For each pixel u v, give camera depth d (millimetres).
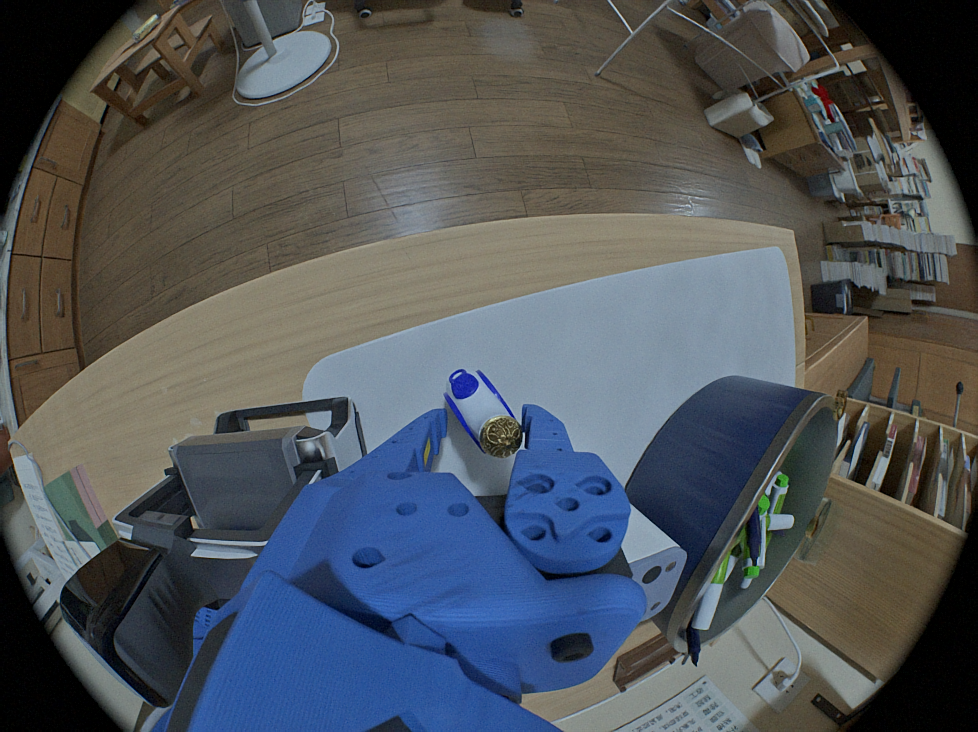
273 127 662
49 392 296
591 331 172
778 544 182
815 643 160
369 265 143
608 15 802
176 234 637
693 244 184
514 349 163
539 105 841
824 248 1432
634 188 962
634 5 807
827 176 1103
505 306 159
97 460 104
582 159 906
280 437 90
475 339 158
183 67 327
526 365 166
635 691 284
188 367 126
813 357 336
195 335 125
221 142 616
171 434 126
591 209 938
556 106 854
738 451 129
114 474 111
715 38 712
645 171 963
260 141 662
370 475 55
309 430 99
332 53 640
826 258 1451
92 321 544
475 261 154
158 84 386
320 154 727
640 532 121
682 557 105
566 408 175
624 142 927
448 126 797
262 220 721
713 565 107
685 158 997
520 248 158
